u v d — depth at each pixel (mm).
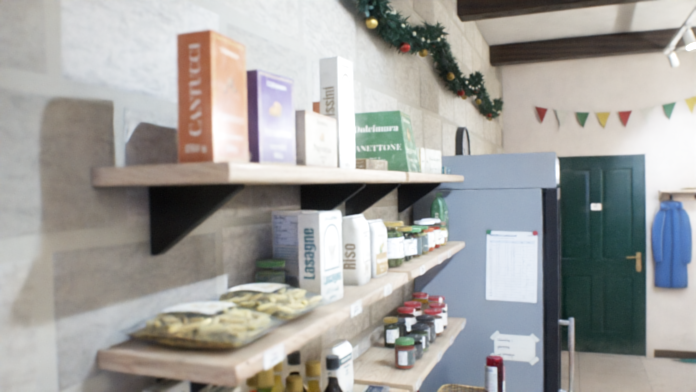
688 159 5575
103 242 885
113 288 899
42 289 778
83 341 839
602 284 5912
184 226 950
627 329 5832
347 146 1304
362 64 2009
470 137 4152
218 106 815
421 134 2787
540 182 2359
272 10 1402
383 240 1545
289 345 917
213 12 1169
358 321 1938
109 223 895
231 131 850
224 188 919
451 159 2493
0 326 715
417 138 2714
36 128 769
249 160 945
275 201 1407
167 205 962
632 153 5763
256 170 828
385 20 1944
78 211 837
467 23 4121
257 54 1333
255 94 935
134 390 938
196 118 809
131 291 937
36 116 769
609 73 5818
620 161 5808
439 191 2516
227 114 839
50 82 794
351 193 1472
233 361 798
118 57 917
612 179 5843
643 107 5711
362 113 1729
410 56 2621
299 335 952
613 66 5801
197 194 939
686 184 5588
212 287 1154
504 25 4557
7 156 726
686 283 5565
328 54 1726
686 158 5581
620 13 4251
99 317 870
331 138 1206
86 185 851
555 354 2357
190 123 812
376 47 2157
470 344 2486
